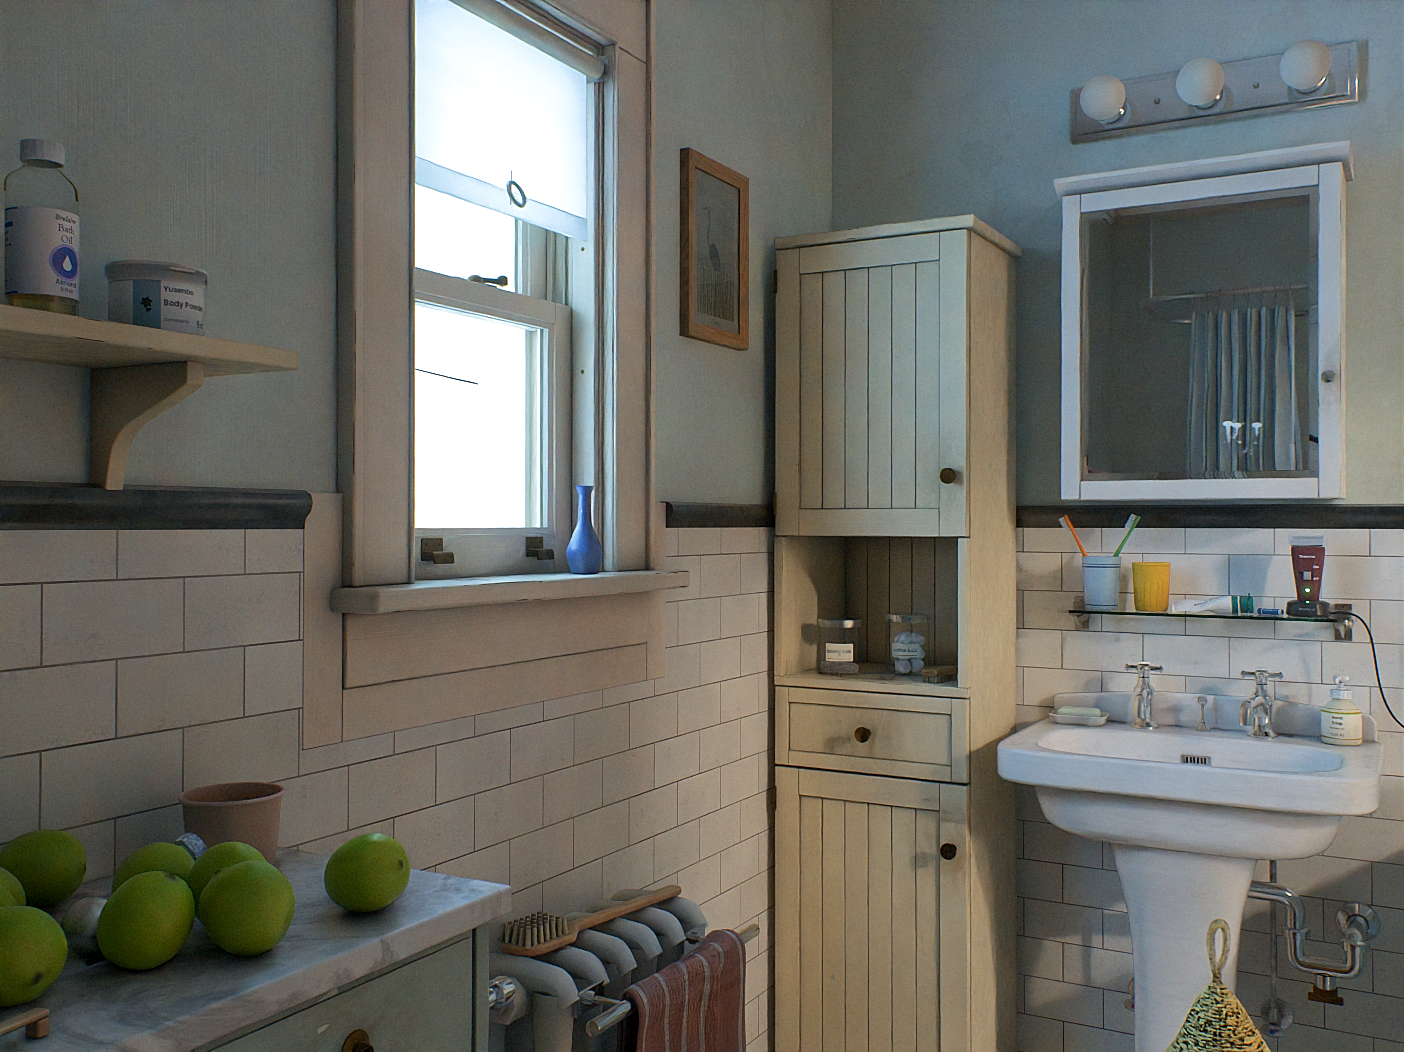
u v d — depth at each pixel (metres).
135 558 1.254
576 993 1.545
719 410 2.323
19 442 1.164
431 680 1.625
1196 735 2.286
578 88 1.956
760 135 2.469
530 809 1.807
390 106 1.554
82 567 1.205
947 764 2.286
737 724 2.356
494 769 1.737
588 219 1.983
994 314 2.413
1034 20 2.560
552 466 1.963
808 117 2.663
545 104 1.882
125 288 1.154
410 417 1.579
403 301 1.572
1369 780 1.911
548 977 1.544
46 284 1.067
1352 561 2.269
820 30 2.717
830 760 2.390
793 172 2.599
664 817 2.127
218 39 1.358
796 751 2.425
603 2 1.957
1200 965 2.076
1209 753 2.261
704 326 2.237
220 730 1.342
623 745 2.018
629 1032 1.583
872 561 2.679
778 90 2.539
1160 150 2.442
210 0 1.349
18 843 1.114
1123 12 2.477
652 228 2.064
